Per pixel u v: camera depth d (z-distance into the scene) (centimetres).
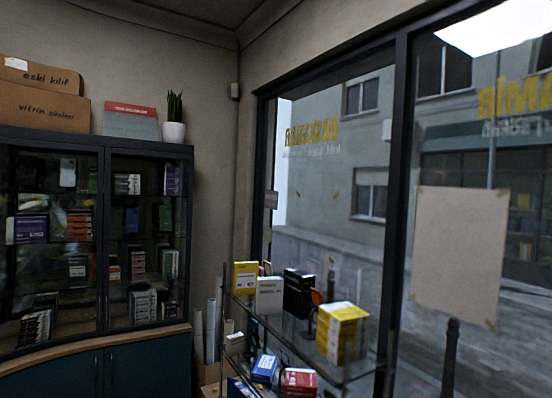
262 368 145.5
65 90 153.7
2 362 145.1
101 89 181.5
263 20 192.5
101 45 179.8
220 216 227.7
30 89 145.9
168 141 187.9
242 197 219.9
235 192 231.0
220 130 224.1
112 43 183.0
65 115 154.0
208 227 223.1
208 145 219.8
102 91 181.9
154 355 173.5
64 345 153.8
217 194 225.4
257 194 213.4
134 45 189.8
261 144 212.9
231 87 222.0
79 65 174.4
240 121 225.6
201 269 222.1
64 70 153.0
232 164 230.6
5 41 159.2
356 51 134.0
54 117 151.5
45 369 146.4
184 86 208.5
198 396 201.0
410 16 109.1
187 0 180.4
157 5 186.2
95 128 181.2
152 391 173.6
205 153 218.9
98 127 182.0
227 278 233.6
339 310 106.2
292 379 122.0
